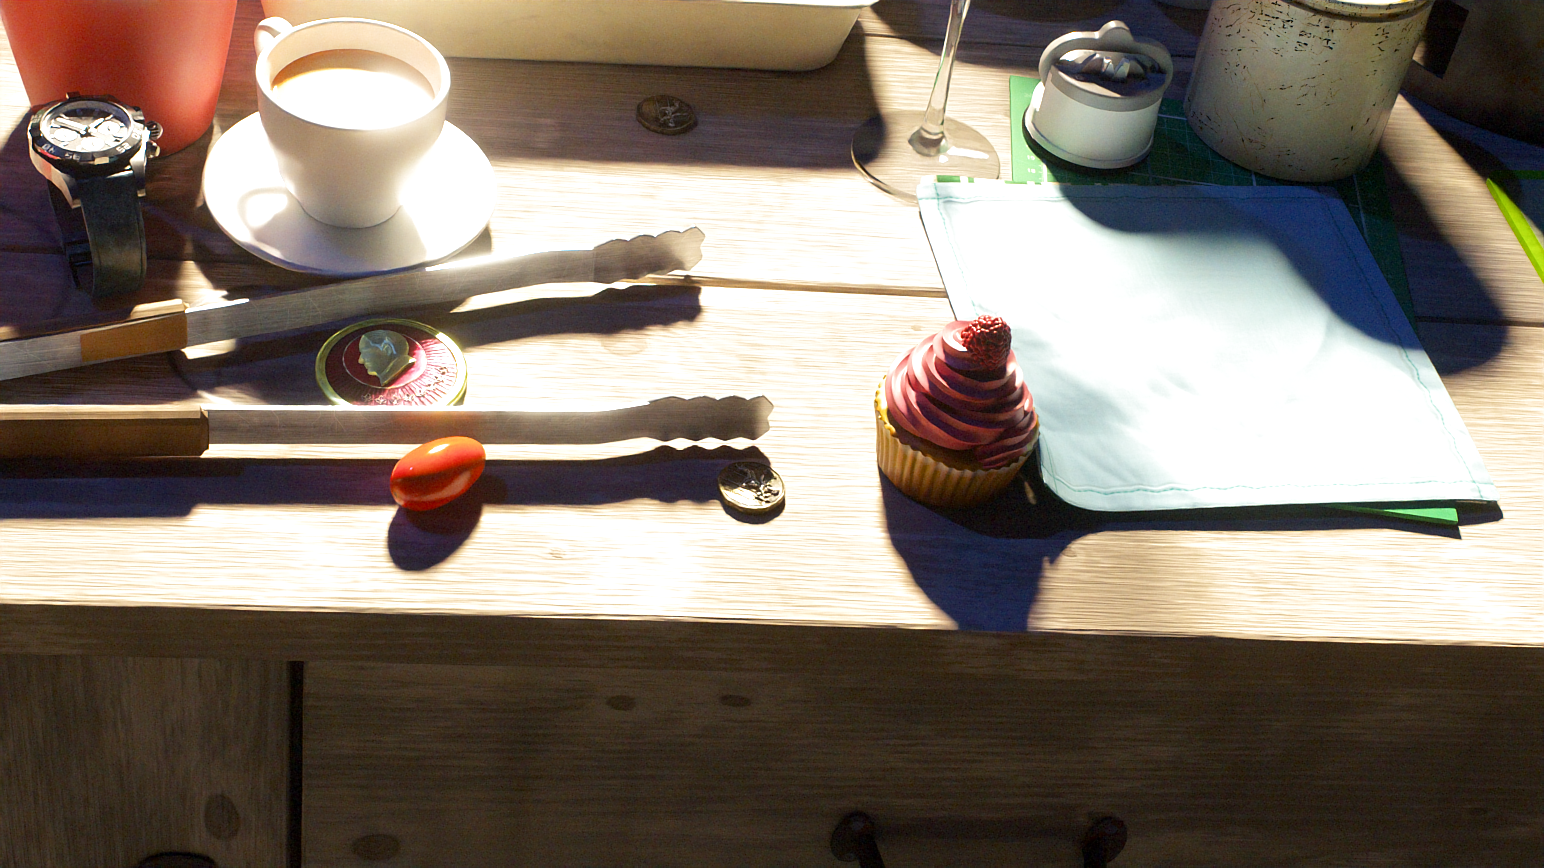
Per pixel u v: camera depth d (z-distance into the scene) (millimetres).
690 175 1089
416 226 1025
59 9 971
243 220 1006
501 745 965
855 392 998
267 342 972
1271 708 990
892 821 1021
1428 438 1016
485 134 1090
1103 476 973
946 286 1053
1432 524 988
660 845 1019
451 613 882
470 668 932
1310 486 984
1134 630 922
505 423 935
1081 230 1088
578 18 1112
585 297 1019
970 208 1091
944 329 933
